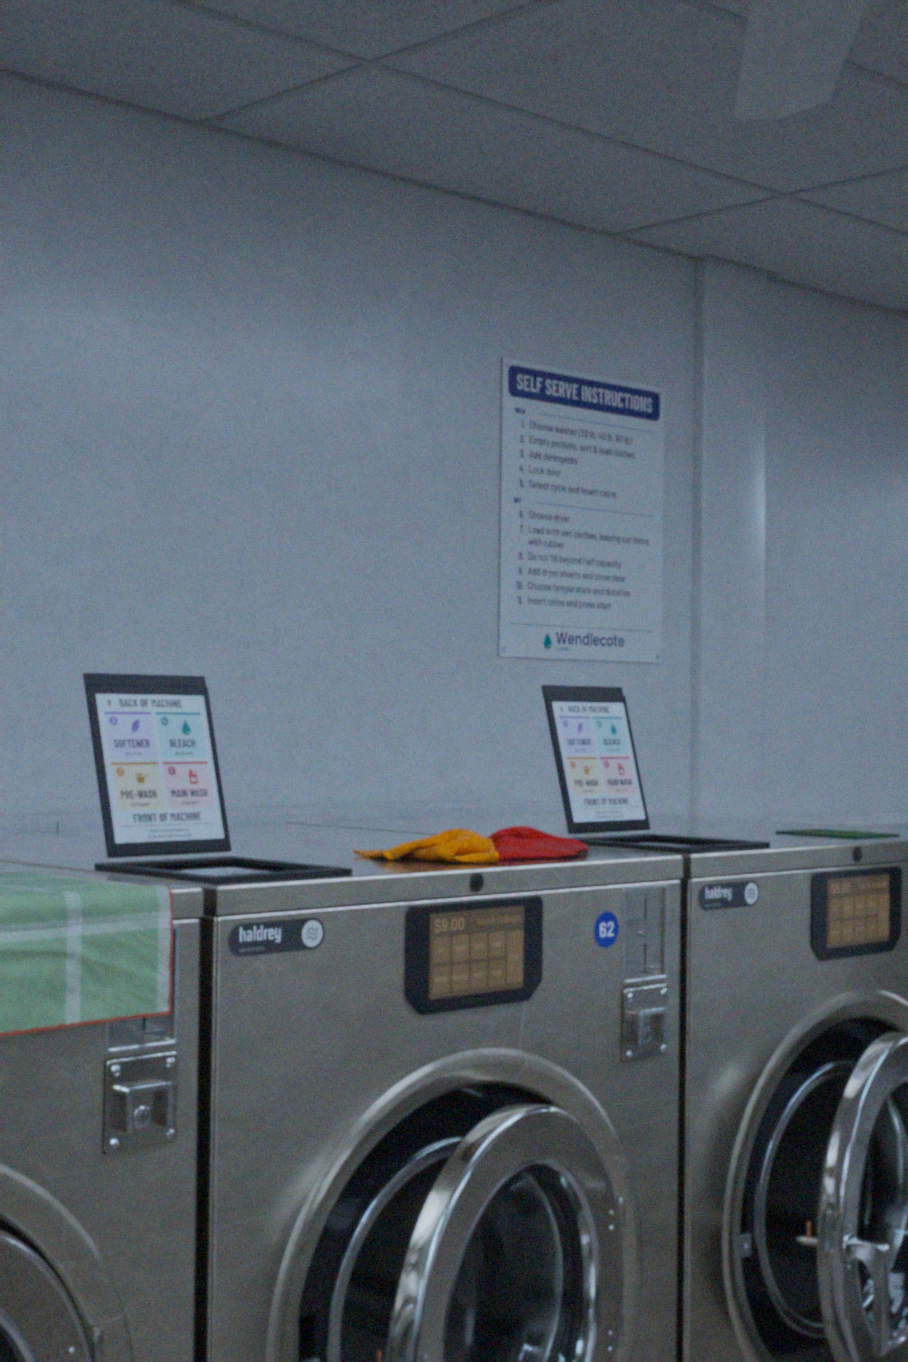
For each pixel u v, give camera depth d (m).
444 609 4.271
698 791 4.835
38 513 3.559
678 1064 2.880
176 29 3.274
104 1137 2.180
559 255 4.532
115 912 2.186
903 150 3.923
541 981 2.672
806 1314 3.240
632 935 2.818
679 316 4.835
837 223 4.509
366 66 3.442
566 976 2.711
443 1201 2.360
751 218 4.472
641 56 3.379
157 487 3.742
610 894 2.776
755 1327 3.008
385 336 4.153
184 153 3.790
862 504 5.381
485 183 4.201
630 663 4.701
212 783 2.659
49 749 3.573
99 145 3.654
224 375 3.855
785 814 5.131
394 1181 2.522
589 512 4.592
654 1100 2.841
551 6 3.145
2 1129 2.092
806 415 5.202
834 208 4.376
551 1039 2.689
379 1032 2.469
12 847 2.878
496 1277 3.042
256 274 3.912
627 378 4.698
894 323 5.494
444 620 4.271
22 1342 2.061
